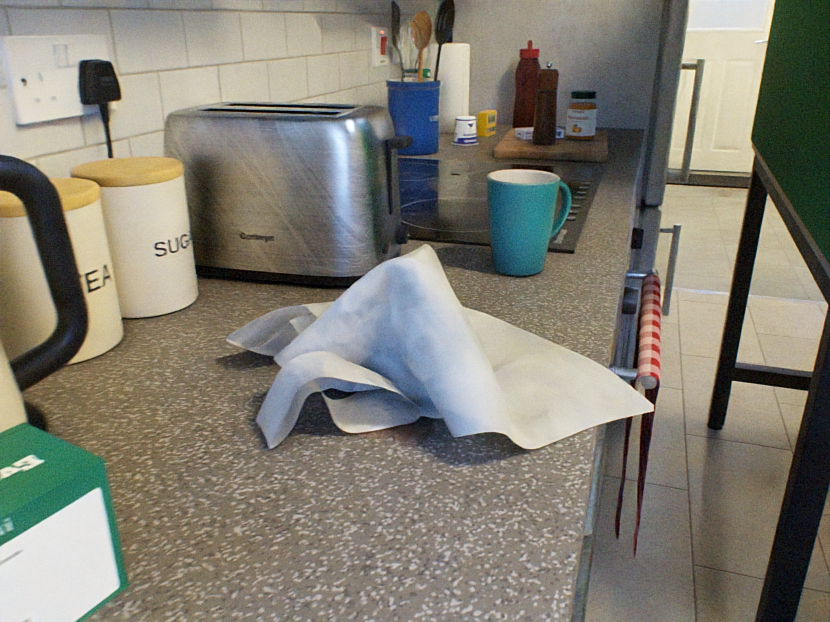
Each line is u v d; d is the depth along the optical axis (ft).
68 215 1.970
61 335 1.687
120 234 2.299
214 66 3.464
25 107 2.411
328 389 1.951
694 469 6.673
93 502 1.176
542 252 2.777
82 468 1.153
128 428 1.769
